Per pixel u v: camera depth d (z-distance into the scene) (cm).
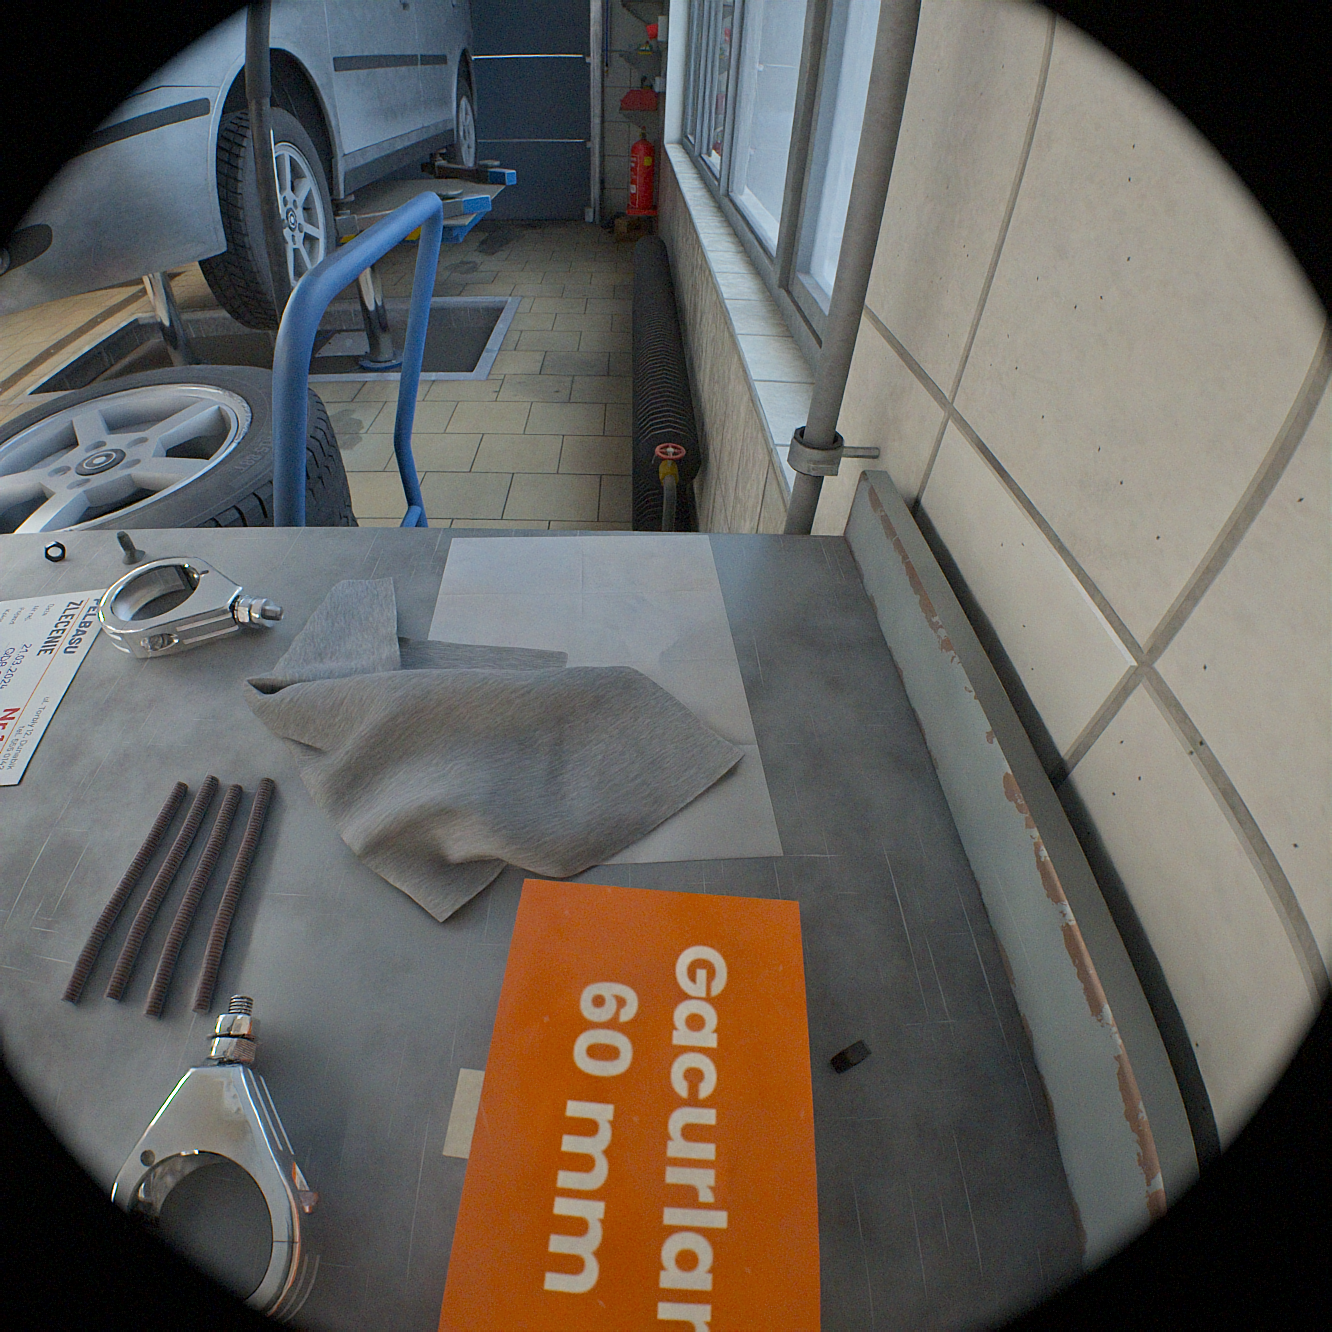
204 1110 17.6
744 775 29.8
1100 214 22.1
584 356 296.5
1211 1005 17.2
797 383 94.5
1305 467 14.8
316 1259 16.2
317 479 81.6
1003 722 26.0
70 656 33.5
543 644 35.5
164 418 93.0
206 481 71.1
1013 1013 22.6
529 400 260.9
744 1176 15.6
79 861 25.1
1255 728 16.7
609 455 230.6
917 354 39.4
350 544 41.4
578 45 427.2
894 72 29.5
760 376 95.4
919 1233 17.7
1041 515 27.5
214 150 131.5
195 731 30.4
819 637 36.7
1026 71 25.2
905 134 39.1
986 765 25.7
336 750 29.1
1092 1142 17.5
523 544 41.9
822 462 44.5
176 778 28.4
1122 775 22.2
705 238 160.6
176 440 85.0
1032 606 28.1
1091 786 23.9
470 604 37.6
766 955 19.9
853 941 24.6
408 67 241.5
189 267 427.4
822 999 23.0
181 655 33.9
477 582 39.0
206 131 127.4
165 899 24.4
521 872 26.2
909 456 41.0
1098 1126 17.4
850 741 31.5
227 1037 19.4
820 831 27.9
